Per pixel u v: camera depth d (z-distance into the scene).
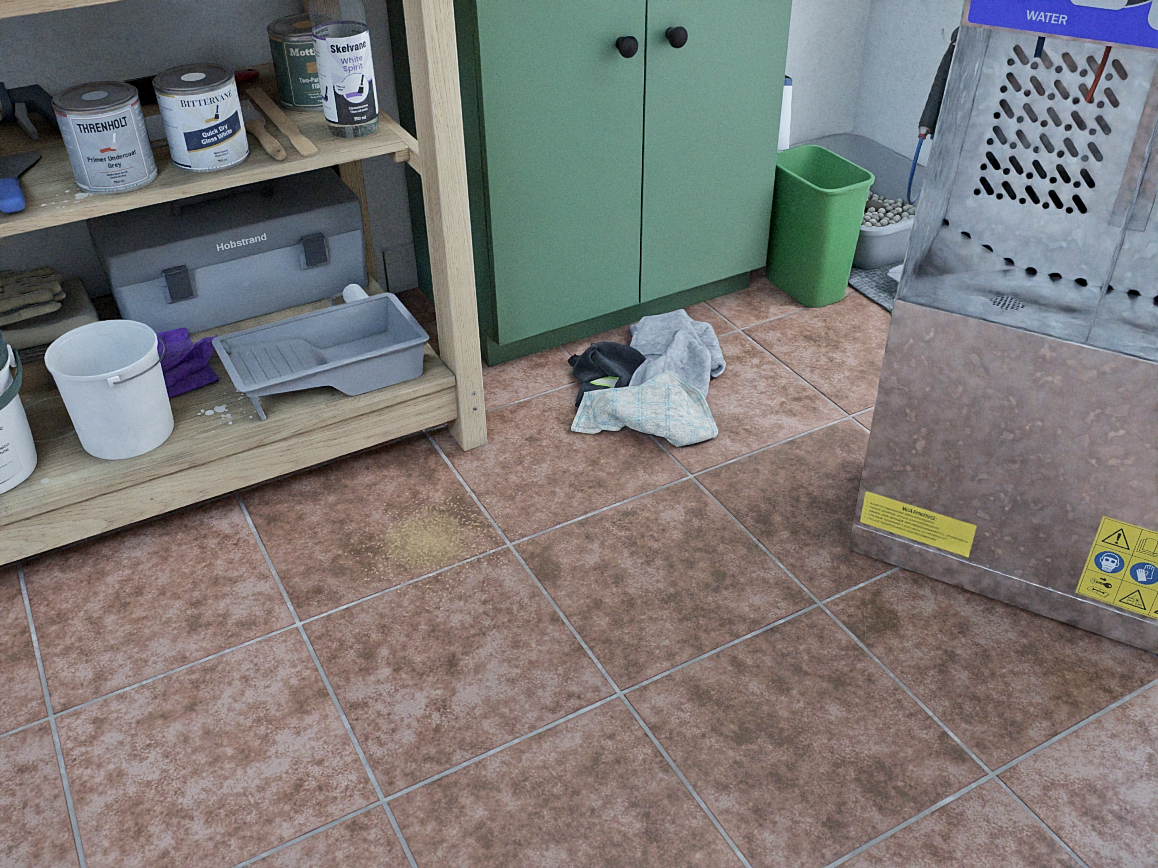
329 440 1.712
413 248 2.228
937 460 1.479
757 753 1.360
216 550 1.662
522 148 1.776
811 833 1.272
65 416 1.682
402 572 1.619
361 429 1.731
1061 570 1.475
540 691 1.441
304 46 1.655
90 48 1.764
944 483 1.493
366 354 1.679
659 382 1.940
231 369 1.649
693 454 1.832
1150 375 1.274
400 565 1.631
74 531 1.579
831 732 1.383
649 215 1.976
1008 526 1.479
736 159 2.005
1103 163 1.408
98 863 1.253
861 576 1.601
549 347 2.092
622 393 1.906
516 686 1.448
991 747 1.362
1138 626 1.463
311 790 1.325
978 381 1.386
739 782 1.327
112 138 1.447
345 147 1.604
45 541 1.565
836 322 2.155
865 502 1.577
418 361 1.737
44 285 1.788
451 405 1.793
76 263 1.932
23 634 1.531
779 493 1.750
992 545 1.509
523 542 1.668
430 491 1.765
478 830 1.280
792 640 1.505
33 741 1.388
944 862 1.240
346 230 1.895
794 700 1.424
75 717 1.417
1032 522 1.458
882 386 1.459
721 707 1.416
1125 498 1.373
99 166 1.462
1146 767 1.337
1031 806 1.296
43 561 1.647
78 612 1.563
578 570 1.618
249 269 1.847
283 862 1.251
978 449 1.439
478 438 1.843
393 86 2.043
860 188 2.050
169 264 1.774
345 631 1.528
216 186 1.531
